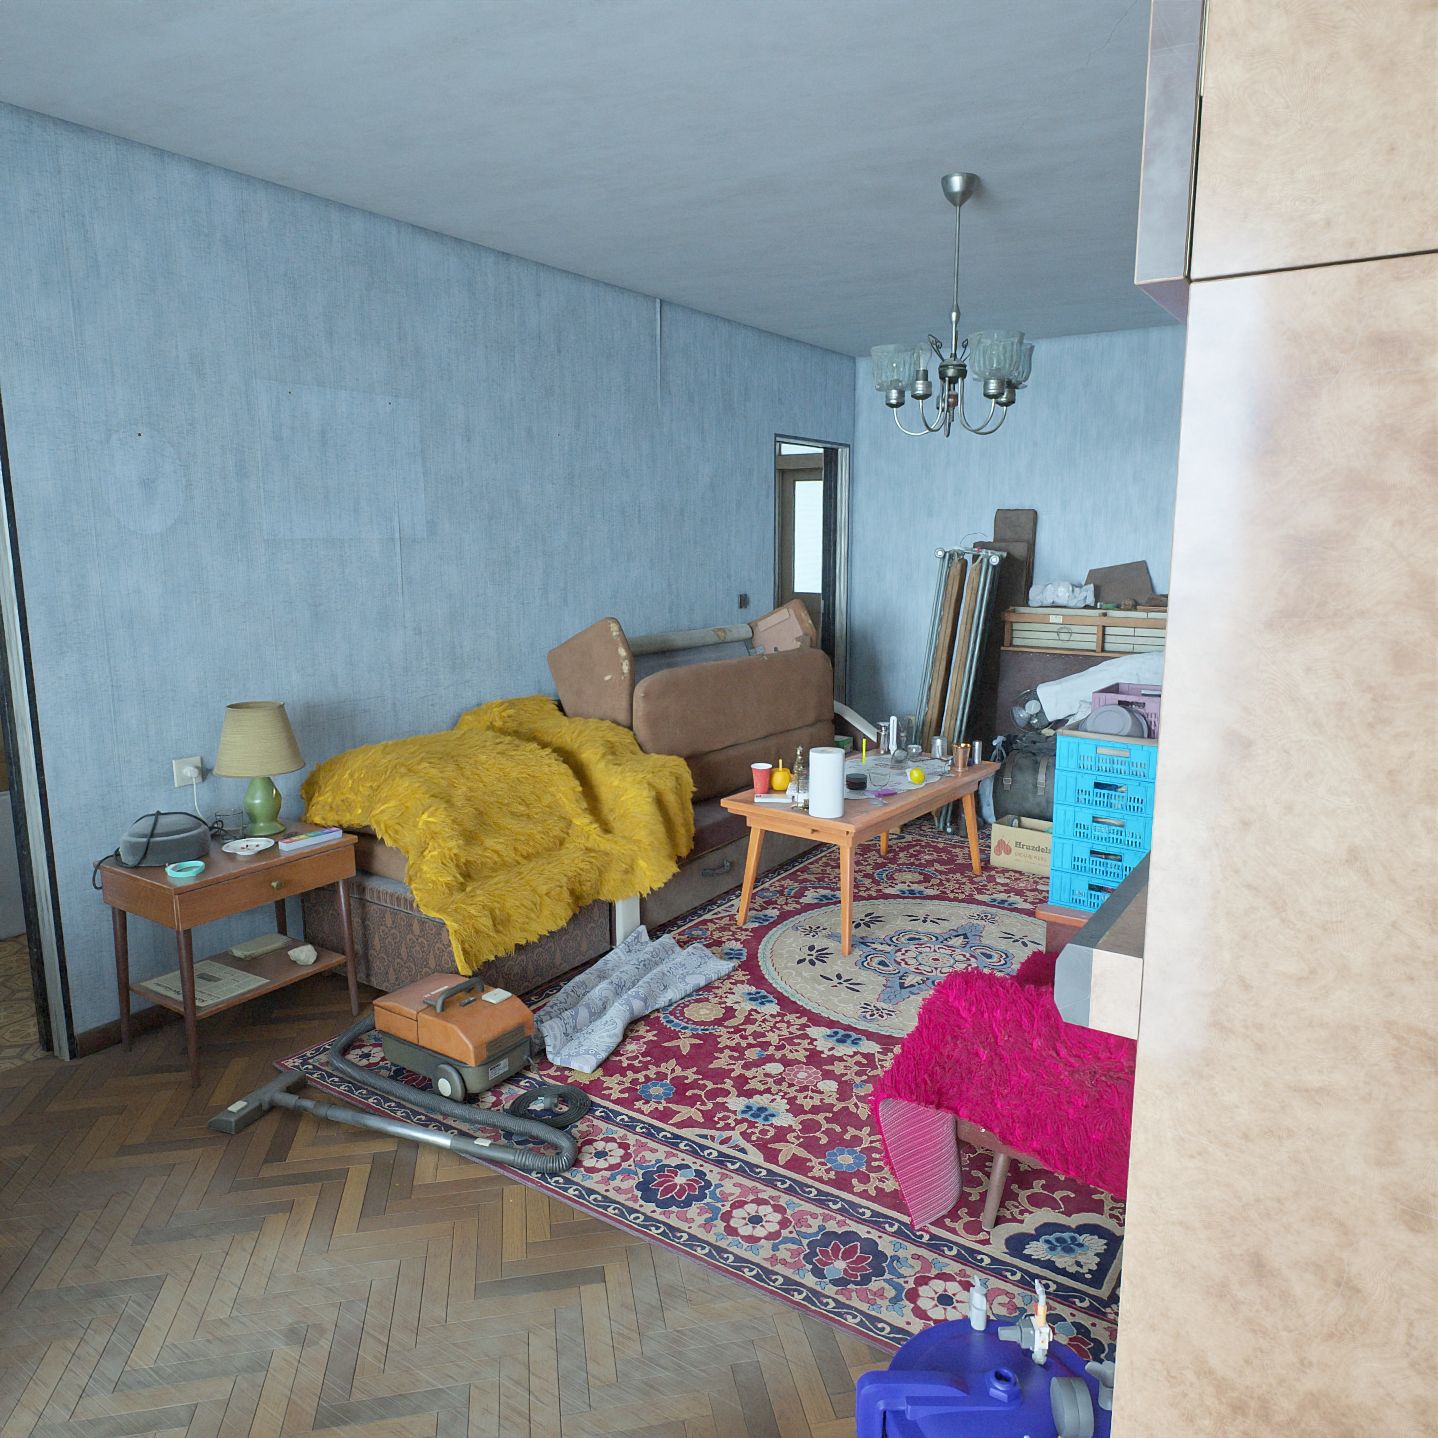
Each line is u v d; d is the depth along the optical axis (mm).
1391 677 362
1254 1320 418
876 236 3922
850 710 5621
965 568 5546
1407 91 337
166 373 3088
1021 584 6114
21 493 2800
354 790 3364
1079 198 3477
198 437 3184
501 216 3667
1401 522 354
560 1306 2071
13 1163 2542
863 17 2251
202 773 3293
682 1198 2396
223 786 3355
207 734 3295
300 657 3544
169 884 2791
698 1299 2089
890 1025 3233
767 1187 2435
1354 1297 397
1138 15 2244
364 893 3362
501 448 4215
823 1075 2937
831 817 3706
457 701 4144
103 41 2356
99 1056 3061
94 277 2901
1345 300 354
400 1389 1871
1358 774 371
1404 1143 380
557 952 3479
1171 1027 420
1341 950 382
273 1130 2681
